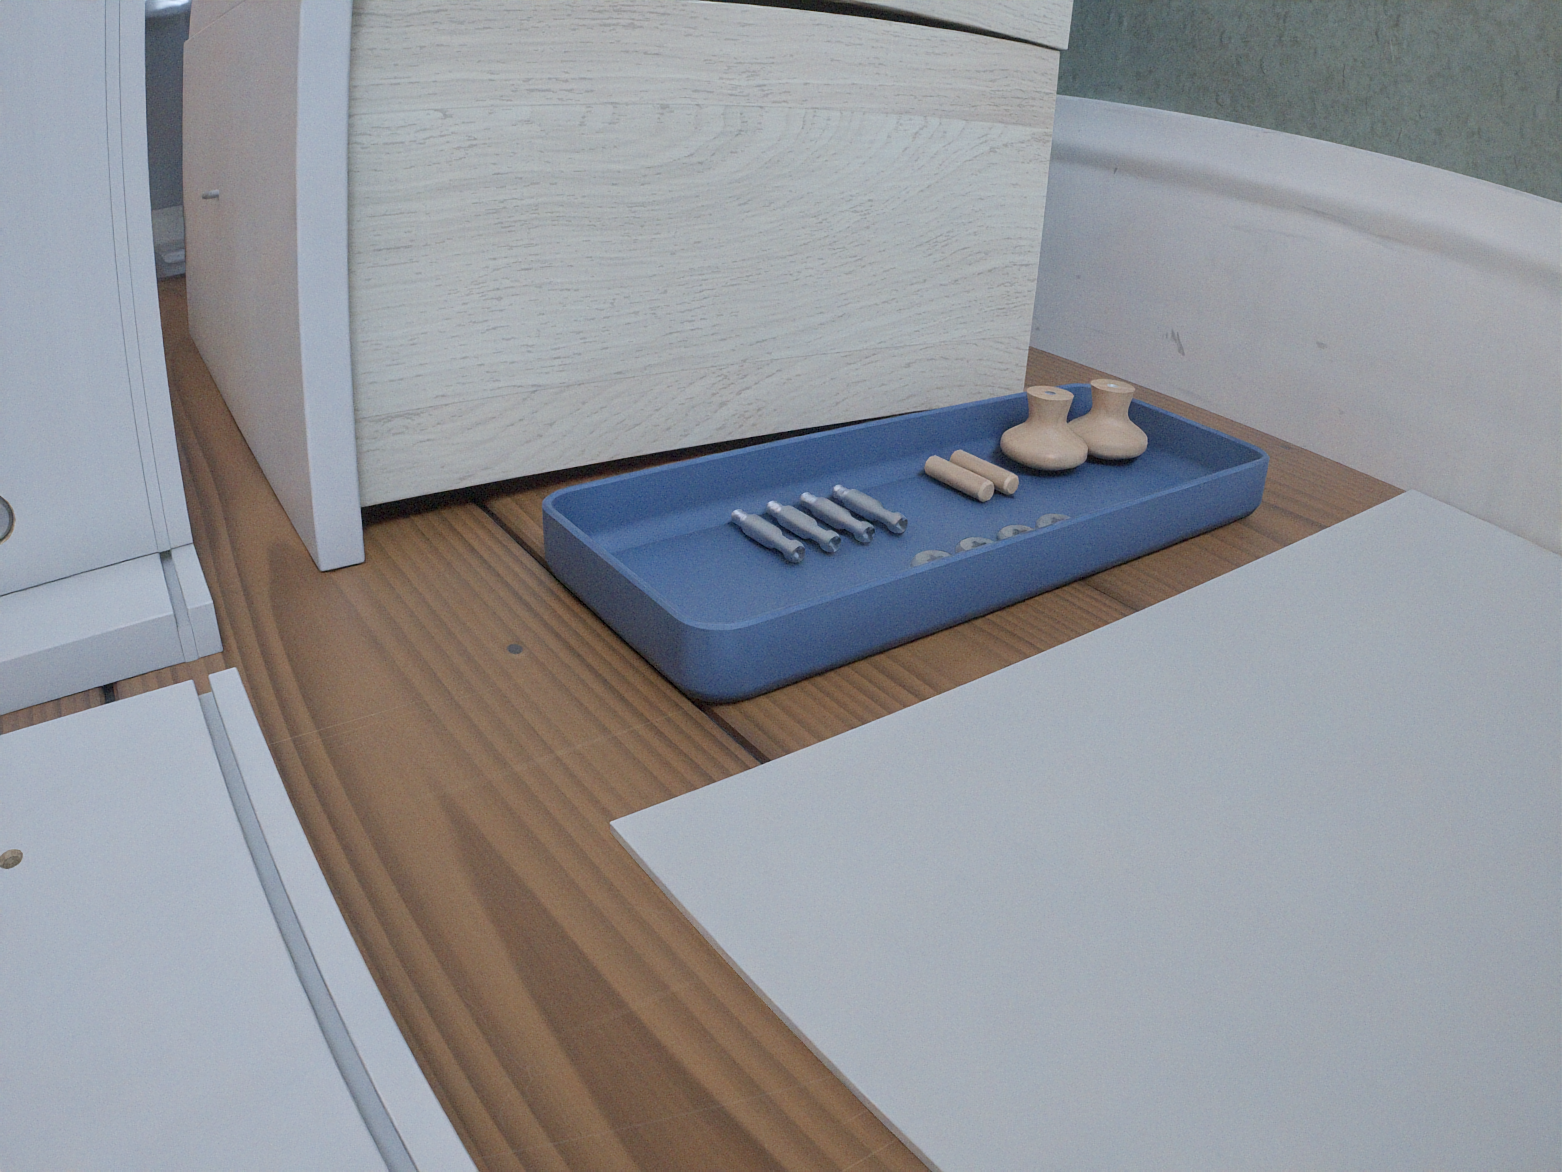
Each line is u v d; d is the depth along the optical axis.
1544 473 0.380
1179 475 0.426
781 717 0.273
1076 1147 0.158
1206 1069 0.171
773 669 0.275
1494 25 0.350
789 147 0.390
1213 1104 0.164
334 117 0.276
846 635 0.286
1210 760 0.255
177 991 0.157
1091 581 0.347
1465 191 0.382
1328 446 0.468
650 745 0.260
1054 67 0.450
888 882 0.216
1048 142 0.465
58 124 0.235
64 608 0.269
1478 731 0.265
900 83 0.407
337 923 0.177
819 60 0.382
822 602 0.276
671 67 0.349
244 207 0.363
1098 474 0.422
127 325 0.272
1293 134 0.447
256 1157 0.131
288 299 0.306
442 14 0.296
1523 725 0.268
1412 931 0.199
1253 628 0.315
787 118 0.384
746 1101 0.170
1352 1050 0.172
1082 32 0.530
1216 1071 0.171
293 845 0.194
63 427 0.270
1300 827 0.231
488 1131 0.159
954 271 0.461
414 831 0.226
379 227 0.313
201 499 0.381
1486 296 0.383
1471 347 0.395
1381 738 0.263
